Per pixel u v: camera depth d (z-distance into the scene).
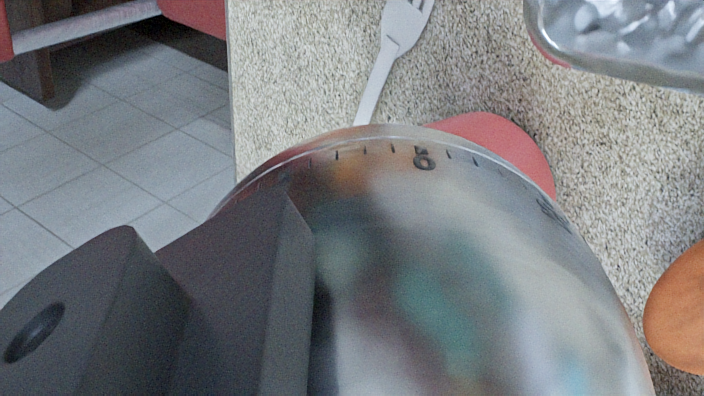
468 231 0.079
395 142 0.095
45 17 1.386
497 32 0.405
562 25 0.340
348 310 0.071
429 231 0.078
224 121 1.421
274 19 0.504
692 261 0.342
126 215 1.184
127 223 1.168
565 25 0.340
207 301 0.064
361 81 0.476
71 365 0.052
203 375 0.056
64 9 1.410
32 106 1.448
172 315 0.062
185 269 0.071
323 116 0.507
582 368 0.072
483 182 0.089
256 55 0.527
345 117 0.495
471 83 0.426
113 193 1.229
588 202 0.406
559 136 0.403
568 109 0.394
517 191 0.091
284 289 0.062
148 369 0.056
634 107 0.372
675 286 0.349
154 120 1.417
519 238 0.081
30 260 1.093
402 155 0.091
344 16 0.466
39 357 0.056
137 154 1.323
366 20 0.457
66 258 0.068
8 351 0.060
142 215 1.185
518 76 0.406
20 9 1.330
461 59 0.424
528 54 0.398
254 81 0.538
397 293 0.072
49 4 1.385
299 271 0.066
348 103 0.489
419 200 0.082
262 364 0.054
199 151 1.336
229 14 0.530
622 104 0.375
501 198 0.087
